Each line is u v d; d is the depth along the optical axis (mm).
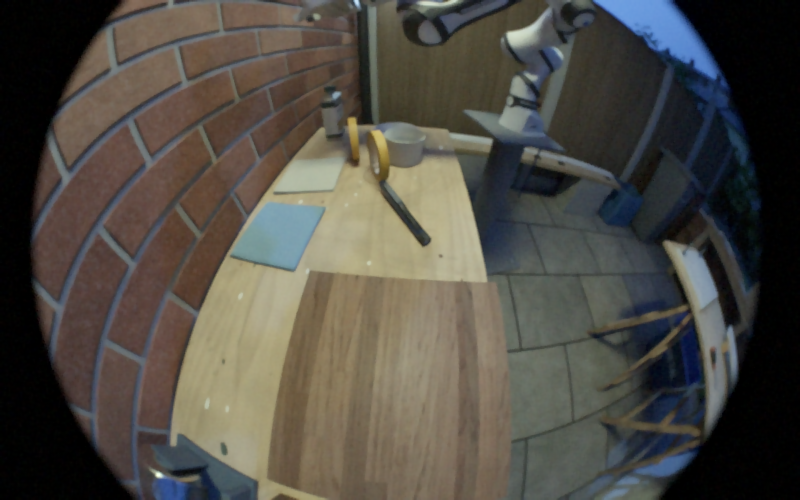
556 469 435
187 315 222
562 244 1321
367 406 170
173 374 164
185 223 225
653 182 1081
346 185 448
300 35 398
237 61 239
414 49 991
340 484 112
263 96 352
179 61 121
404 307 240
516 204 1584
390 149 467
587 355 802
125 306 109
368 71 978
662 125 755
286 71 403
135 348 110
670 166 801
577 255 1255
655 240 1344
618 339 815
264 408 180
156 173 156
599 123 1078
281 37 324
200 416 147
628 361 702
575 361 796
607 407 570
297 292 287
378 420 161
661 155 976
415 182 456
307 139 621
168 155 170
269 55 319
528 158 1239
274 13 255
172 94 138
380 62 1073
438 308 239
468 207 408
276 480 102
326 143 593
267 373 210
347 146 573
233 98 267
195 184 236
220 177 290
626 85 715
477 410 164
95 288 64
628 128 991
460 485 111
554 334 914
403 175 473
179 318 204
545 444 548
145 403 90
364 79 1007
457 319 230
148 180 144
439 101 1266
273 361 221
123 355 86
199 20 105
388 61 1066
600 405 593
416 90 1218
